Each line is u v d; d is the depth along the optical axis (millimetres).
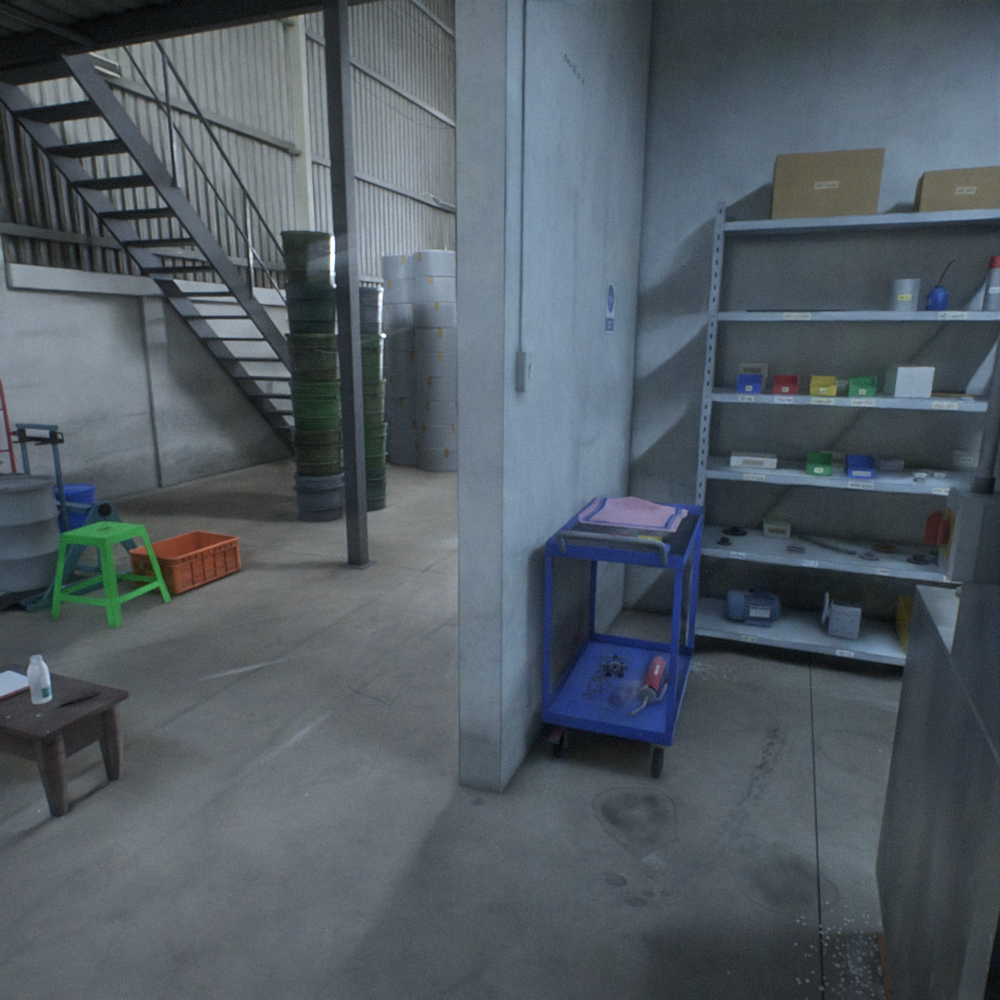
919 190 2824
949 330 3143
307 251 5250
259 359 7241
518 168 1989
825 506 3479
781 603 3651
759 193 3301
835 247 3236
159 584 3936
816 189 2865
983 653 1033
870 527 3424
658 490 3761
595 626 3395
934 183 2752
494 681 2256
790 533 3541
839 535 3482
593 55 2538
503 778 2350
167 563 4061
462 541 2193
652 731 2340
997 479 1049
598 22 2556
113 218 6146
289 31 8083
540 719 2687
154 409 6767
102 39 4609
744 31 3191
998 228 2990
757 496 3585
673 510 2868
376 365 5866
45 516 4023
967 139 2982
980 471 997
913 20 2966
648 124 3413
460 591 2233
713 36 3239
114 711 2352
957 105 2970
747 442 3548
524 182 2015
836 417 3379
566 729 2523
